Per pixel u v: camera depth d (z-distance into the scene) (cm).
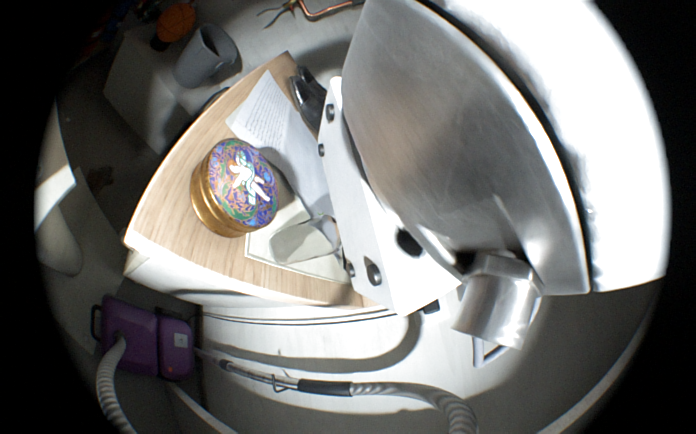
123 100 25.0
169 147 65.5
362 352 36.7
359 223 5.1
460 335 31.0
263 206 14.0
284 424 27.7
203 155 11.9
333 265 32.2
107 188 27.1
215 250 11.4
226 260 12.2
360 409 27.9
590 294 15.9
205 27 31.2
